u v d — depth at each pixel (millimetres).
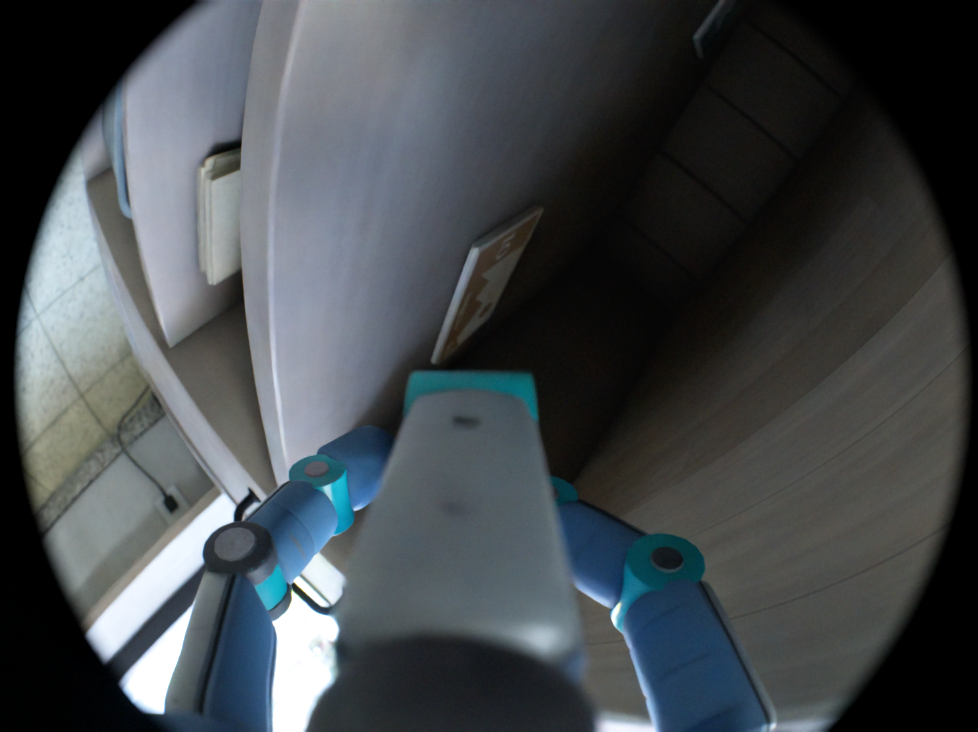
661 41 209
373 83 91
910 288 85
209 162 225
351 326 188
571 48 148
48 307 469
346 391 235
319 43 67
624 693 96
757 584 87
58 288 477
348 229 135
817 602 62
